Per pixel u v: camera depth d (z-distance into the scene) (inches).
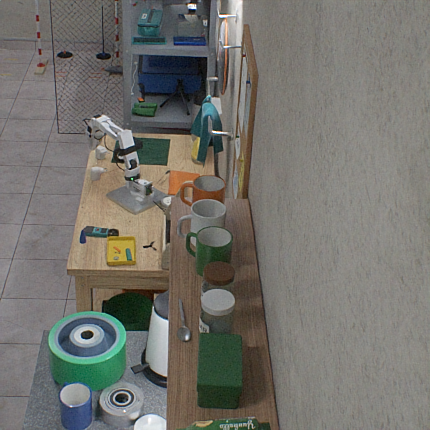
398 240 27.46
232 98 105.01
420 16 25.63
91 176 124.83
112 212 117.67
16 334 137.63
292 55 52.99
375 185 30.72
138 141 133.98
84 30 242.39
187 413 54.94
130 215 117.23
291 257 51.24
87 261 107.36
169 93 147.44
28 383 128.13
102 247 110.20
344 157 36.33
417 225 25.40
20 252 157.48
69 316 83.42
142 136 138.13
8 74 228.58
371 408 30.48
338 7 38.50
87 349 79.62
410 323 25.87
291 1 54.06
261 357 59.93
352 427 33.48
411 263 25.92
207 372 54.89
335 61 38.89
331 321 38.29
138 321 124.90
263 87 69.46
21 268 153.20
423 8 25.34
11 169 184.14
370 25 32.13
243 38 85.11
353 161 34.52
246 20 87.46
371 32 31.94
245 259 70.25
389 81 29.10
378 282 29.93
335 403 36.94
